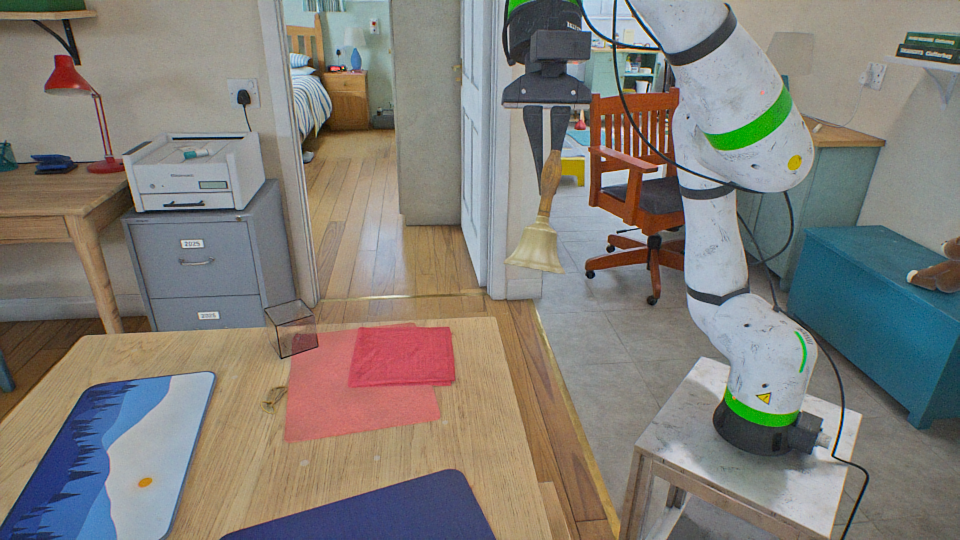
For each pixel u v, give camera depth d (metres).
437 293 2.940
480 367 1.090
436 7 3.222
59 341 2.491
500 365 1.097
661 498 1.764
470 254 3.328
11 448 0.880
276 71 2.300
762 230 3.096
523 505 0.798
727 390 1.128
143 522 0.758
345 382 1.038
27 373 2.282
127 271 2.610
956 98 2.291
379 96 6.536
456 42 3.315
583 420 2.082
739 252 1.126
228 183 2.062
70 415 0.945
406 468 0.857
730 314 1.117
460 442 0.908
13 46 2.167
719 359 2.443
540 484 1.230
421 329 1.199
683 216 2.745
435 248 3.453
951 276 1.979
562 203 4.224
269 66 2.289
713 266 1.127
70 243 2.523
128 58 2.230
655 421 1.173
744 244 3.260
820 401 1.238
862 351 2.291
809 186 2.711
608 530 1.656
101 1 2.136
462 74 3.254
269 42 2.251
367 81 6.409
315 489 0.818
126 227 2.046
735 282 1.139
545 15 0.732
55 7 1.931
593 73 6.352
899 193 2.584
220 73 2.292
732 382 1.103
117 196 2.154
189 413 0.954
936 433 2.043
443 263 3.264
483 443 0.907
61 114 2.290
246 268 2.168
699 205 1.077
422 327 1.210
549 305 2.844
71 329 2.580
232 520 0.768
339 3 6.006
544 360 2.418
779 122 0.793
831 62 2.976
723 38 0.735
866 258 2.299
